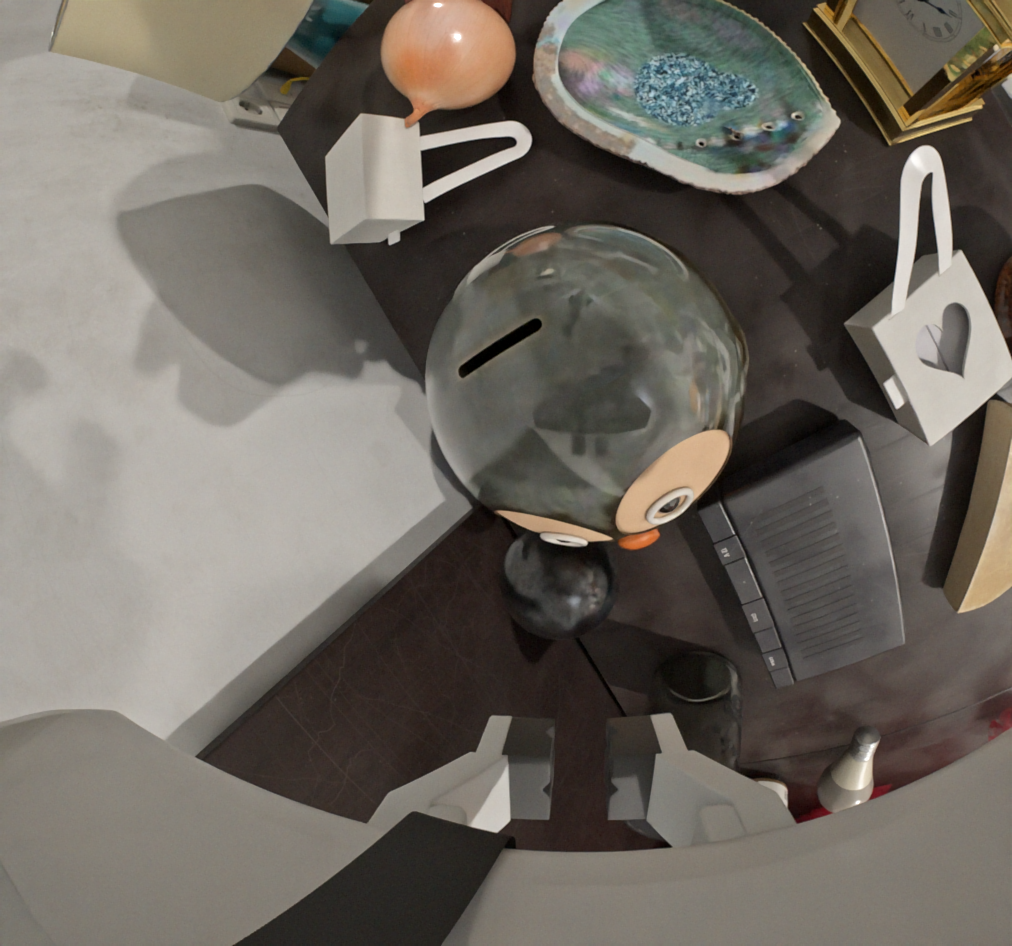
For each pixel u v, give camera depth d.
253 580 0.220
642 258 0.113
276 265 0.313
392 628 0.259
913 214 0.074
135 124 0.200
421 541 0.342
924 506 0.157
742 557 0.202
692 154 0.145
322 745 0.189
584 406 0.116
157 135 0.222
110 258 0.183
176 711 0.153
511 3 0.141
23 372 0.127
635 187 0.177
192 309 0.236
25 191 0.115
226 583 0.206
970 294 0.085
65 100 0.126
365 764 0.202
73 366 0.156
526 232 0.135
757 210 0.153
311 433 0.293
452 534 0.335
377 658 0.241
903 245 0.086
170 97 0.235
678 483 0.132
